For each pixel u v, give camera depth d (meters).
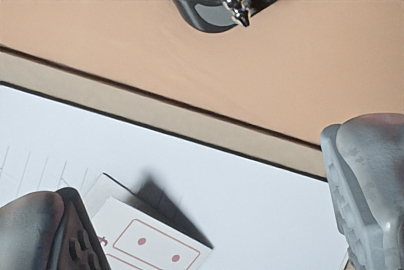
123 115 0.251
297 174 0.262
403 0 0.256
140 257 0.253
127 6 0.245
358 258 0.089
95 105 0.249
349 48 0.258
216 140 0.257
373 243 0.085
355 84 0.262
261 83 0.257
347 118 0.265
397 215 0.083
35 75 0.243
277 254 0.269
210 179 0.258
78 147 0.249
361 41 0.258
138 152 0.252
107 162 0.252
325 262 0.272
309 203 0.265
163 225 0.250
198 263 0.264
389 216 0.083
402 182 0.087
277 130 0.263
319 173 0.265
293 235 0.268
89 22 0.244
